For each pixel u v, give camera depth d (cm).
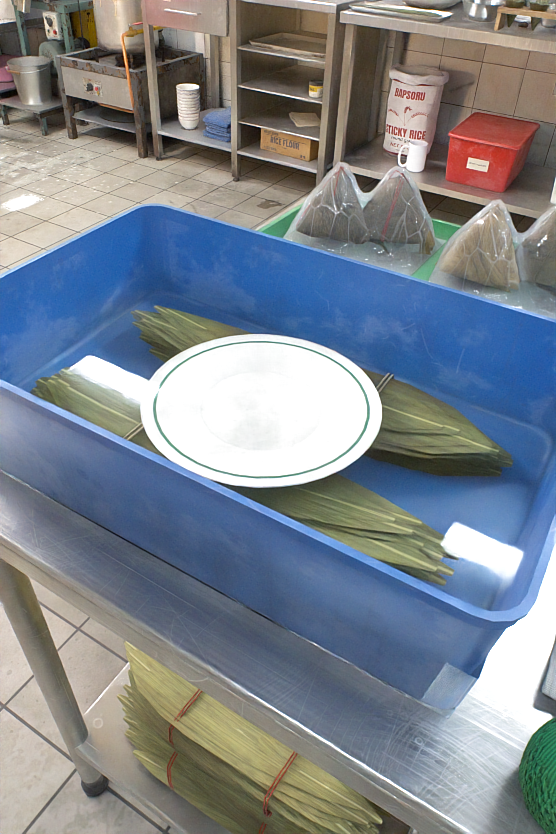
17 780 112.7
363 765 39.5
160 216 70.2
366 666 43.1
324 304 65.1
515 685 43.7
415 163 283.6
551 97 284.8
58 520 53.3
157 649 46.7
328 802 75.5
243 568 43.6
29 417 46.7
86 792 110.5
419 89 277.1
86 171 334.0
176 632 45.9
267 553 40.5
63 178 325.7
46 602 140.0
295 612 43.6
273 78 311.0
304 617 43.4
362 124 323.0
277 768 78.6
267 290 67.9
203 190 319.3
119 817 108.9
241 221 292.9
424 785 38.7
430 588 33.5
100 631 135.2
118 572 49.6
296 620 44.3
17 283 58.3
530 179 285.3
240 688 43.0
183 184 324.5
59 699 88.1
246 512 38.4
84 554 50.8
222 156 357.5
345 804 74.9
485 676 44.1
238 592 46.5
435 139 322.2
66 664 129.4
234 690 43.2
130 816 109.0
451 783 38.8
